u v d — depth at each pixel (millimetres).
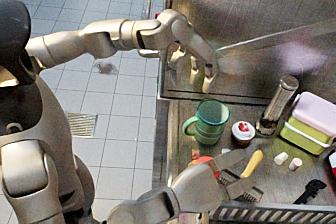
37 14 2529
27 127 500
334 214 672
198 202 502
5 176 456
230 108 937
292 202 762
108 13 2662
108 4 2749
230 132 878
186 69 838
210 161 557
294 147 873
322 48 782
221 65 827
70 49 635
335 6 686
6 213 1502
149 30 585
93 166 1720
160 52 842
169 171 751
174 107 882
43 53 614
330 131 770
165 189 491
